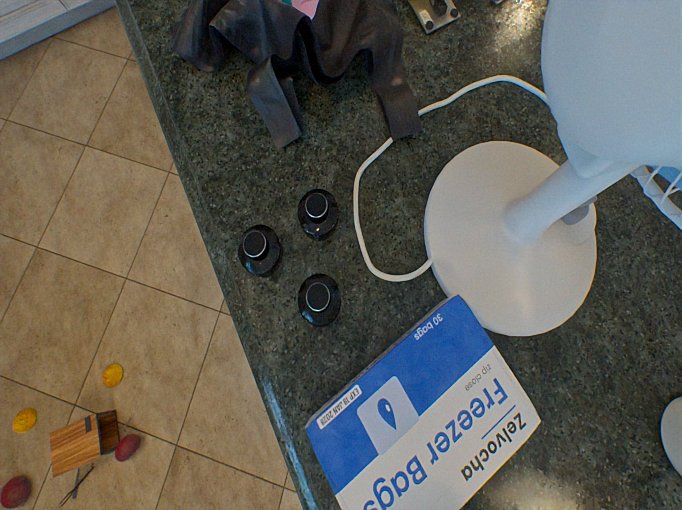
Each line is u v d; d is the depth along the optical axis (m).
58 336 1.226
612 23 0.097
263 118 0.382
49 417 1.157
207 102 0.406
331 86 0.381
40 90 1.495
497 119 0.400
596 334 0.337
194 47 0.394
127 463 1.122
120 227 1.332
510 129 0.396
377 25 0.387
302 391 0.323
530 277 0.321
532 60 0.421
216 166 0.384
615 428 0.315
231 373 1.194
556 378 0.326
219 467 1.119
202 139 0.393
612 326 0.339
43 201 1.361
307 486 0.312
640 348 0.333
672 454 0.300
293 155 0.388
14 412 1.161
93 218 1.342
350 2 0.432
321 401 0.321
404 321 0.340
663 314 0.342
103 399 1.172
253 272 0.331
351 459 0.255
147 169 1.397
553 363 0.330
